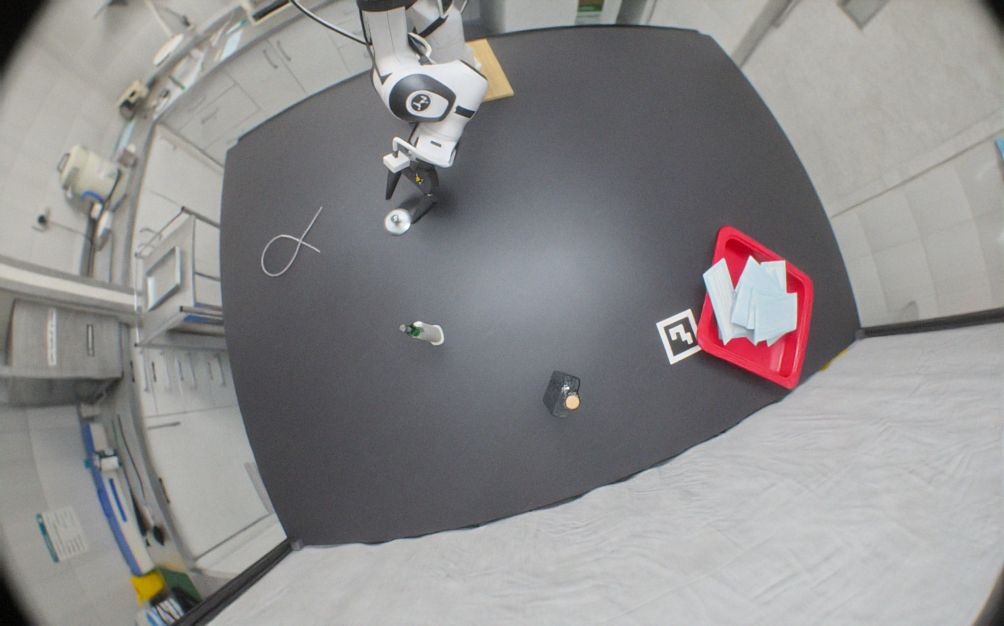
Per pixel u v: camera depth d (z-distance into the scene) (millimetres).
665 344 664
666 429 646
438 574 452
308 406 642
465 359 657
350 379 650
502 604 345
